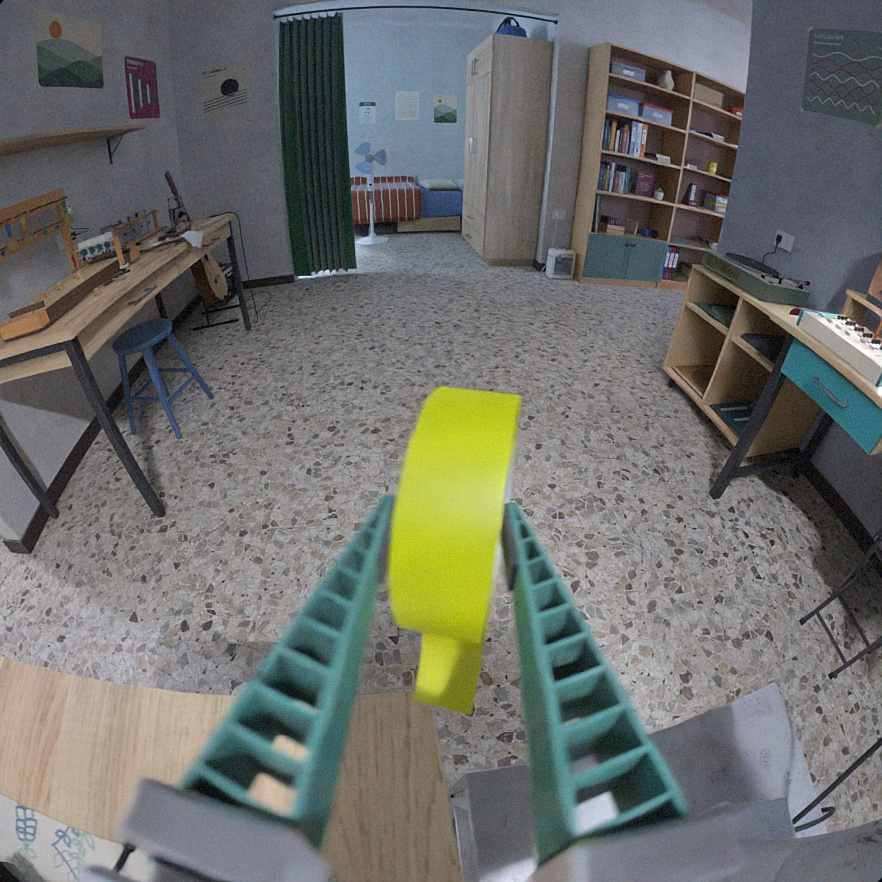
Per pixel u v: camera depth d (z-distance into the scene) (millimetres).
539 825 50
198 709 226
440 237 4277
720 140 2428
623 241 2928
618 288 3164
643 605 1051
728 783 247
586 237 2923
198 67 1817
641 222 3148
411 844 171
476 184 3259
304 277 3192
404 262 3467
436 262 3472
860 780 476
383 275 3172
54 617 858
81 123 1109
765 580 1070
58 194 1022
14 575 926
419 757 220
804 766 234
